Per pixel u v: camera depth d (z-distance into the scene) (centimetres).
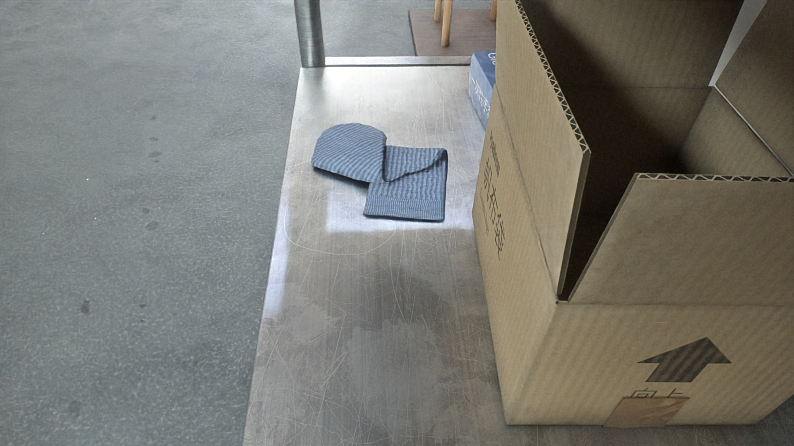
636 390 35.2
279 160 88.9
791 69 36.6
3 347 61.7
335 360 42.8
